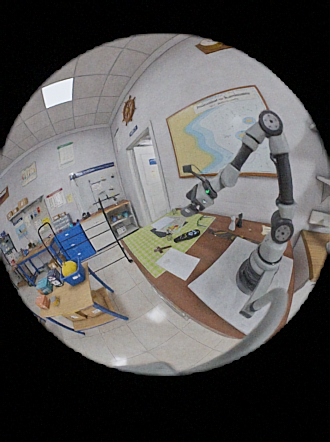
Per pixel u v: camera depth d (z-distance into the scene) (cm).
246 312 6.6
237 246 41.2
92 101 81.3
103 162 217.1
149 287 103.0
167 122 80.2
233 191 65.3
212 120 50.5
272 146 9.2
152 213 232.3
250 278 17.6
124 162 202.3
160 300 82.0
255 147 13.2
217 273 32.0
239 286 20.6
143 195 215.9
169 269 43.8
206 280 30.8
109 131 205.6
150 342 25.8
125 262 155.6
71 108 62.8
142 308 71.6
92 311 39.5
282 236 10.6
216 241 53.6
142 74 54.9
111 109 136.3
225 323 10.6
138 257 56.1
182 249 55.9
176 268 43.5
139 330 40.9
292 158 17.6
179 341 25.7
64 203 158.7
